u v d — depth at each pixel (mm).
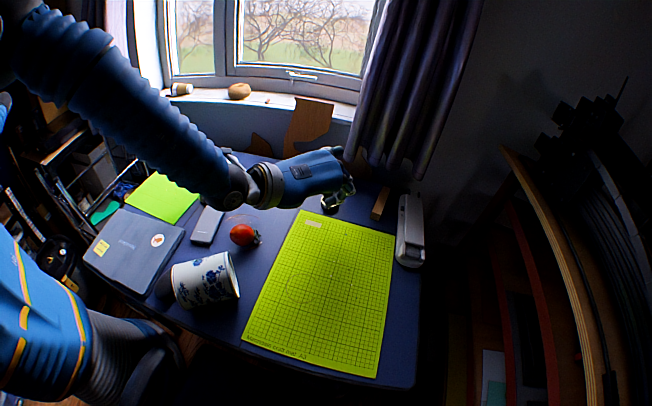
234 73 870
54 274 594
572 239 364
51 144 461
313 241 642
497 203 679
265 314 491
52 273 579
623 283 201
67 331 297
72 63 71
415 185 985
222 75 872
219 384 527
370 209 765
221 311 476
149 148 199
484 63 550
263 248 604
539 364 436
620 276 211
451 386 727
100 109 127
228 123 915
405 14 469
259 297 514
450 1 346
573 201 369
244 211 675
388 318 535
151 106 174
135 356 606
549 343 349
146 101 168
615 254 232
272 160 859
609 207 257
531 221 635
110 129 150
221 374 548
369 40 711
